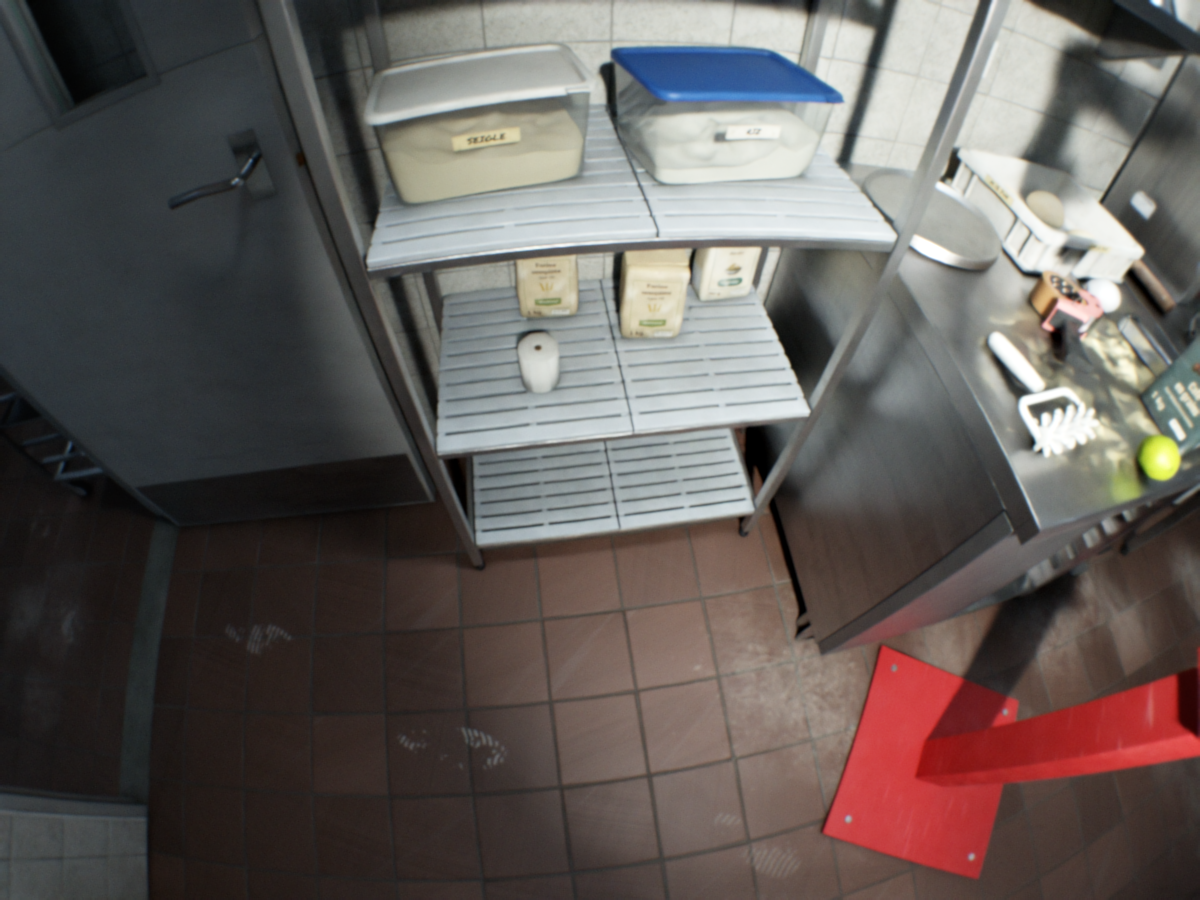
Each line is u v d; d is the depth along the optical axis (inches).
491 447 36.27
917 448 29.16
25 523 55.11
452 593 53.00
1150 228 31.84
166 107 19.39
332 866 38.09
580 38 27.61
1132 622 47.64
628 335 40.45
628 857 39.81
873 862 37.85
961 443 25.04
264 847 38.21
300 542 55.57
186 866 35.80
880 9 25.46
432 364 51.36
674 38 28.00
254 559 54.26
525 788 43.17
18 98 15.15
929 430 27.80
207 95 19.72
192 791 40.13
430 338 48.41
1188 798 33.87
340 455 48.40
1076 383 24.43
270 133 22.65
